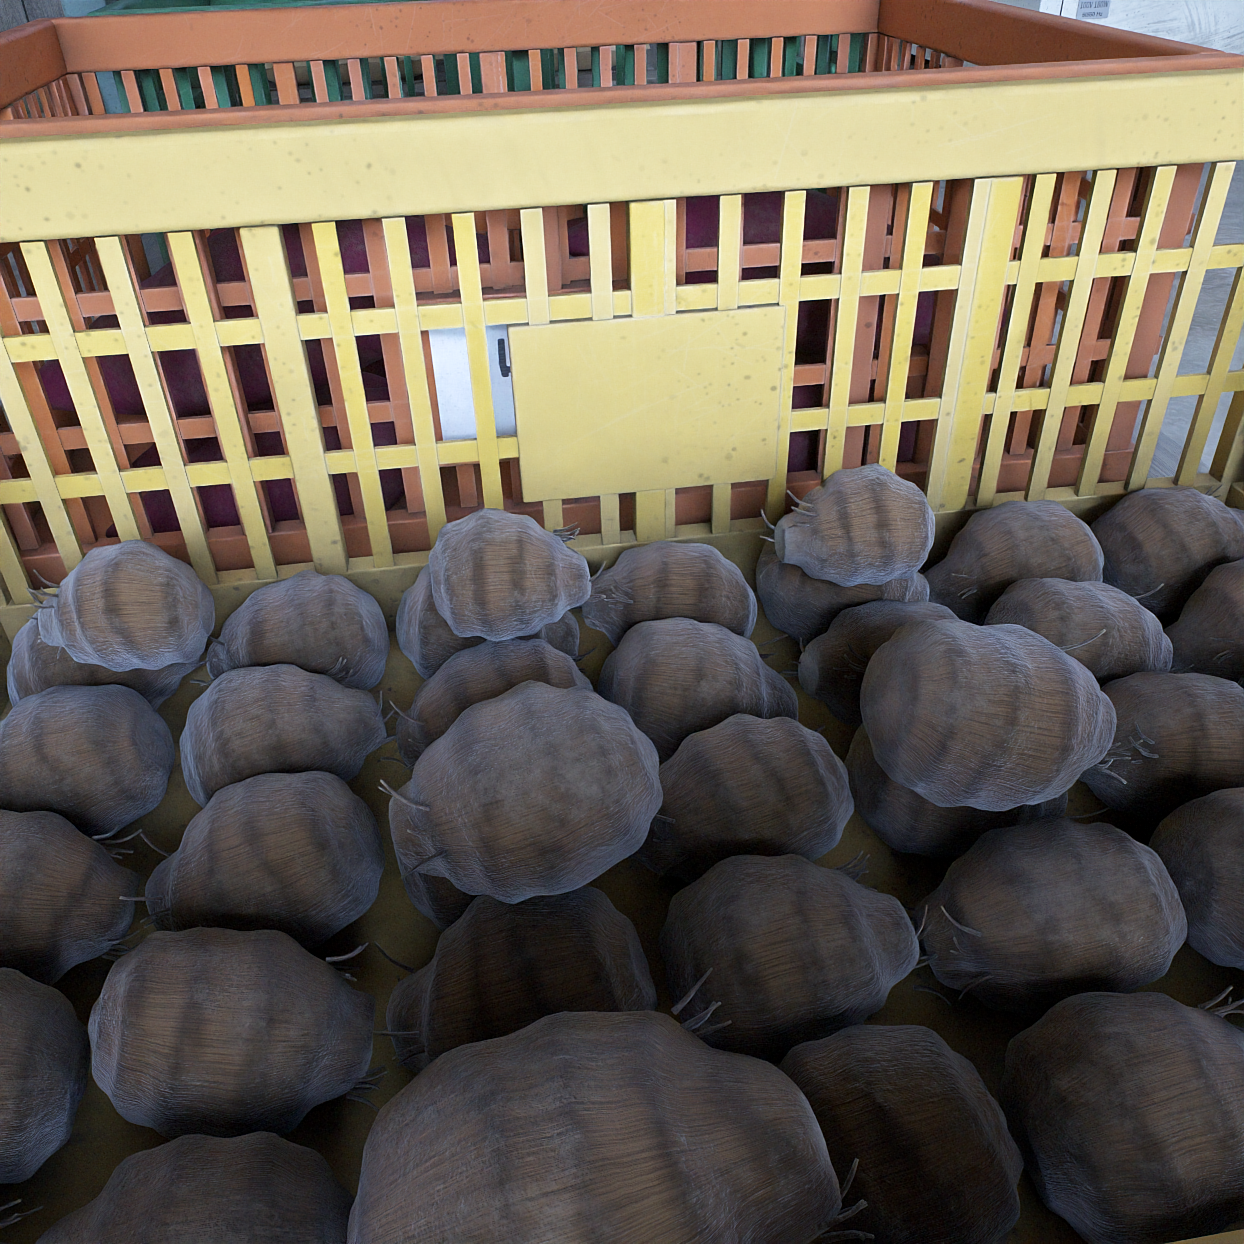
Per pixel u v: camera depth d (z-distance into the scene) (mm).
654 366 383
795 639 407
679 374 386
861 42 770
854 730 374
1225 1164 209
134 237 689
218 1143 217
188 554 437
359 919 312
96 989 294
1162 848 285
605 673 355
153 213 331
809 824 291
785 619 396
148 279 441
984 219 372
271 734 318
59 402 457
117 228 331
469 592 328
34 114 577
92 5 974
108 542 435
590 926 250
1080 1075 222
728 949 251
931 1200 203
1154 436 433
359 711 334
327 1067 246
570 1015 179
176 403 446
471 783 235
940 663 256
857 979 248
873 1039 227
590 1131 154
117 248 335
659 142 341
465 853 239
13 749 313
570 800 233
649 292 368
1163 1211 211
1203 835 276
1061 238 424
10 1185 250
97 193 325
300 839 277
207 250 379
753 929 251
